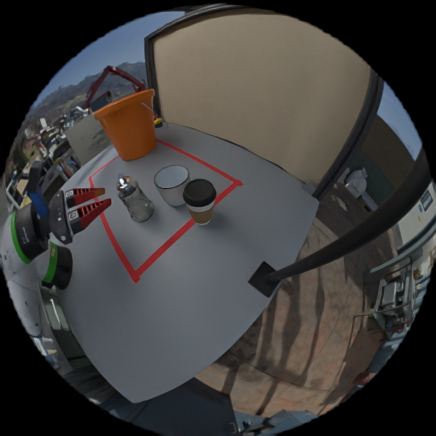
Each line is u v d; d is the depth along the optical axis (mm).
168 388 121
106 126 292
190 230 324
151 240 306
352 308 777
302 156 370
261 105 333
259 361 655
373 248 1134
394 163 702
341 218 1376
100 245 288
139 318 212
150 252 291
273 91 265
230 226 333
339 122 199
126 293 237
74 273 232
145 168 445
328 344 627
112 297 226
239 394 453
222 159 473
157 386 119
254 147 488
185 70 342
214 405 268
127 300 229
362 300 791
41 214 87
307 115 260
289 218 352
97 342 149
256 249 305
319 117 234
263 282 256
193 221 336
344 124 191
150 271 269
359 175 1491
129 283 250
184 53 250
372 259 1046
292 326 801
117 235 307
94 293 220
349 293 877
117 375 106
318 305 871
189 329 213
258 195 388
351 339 560
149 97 299
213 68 288
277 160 466
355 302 804
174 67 339
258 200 378
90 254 271
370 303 731
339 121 197
